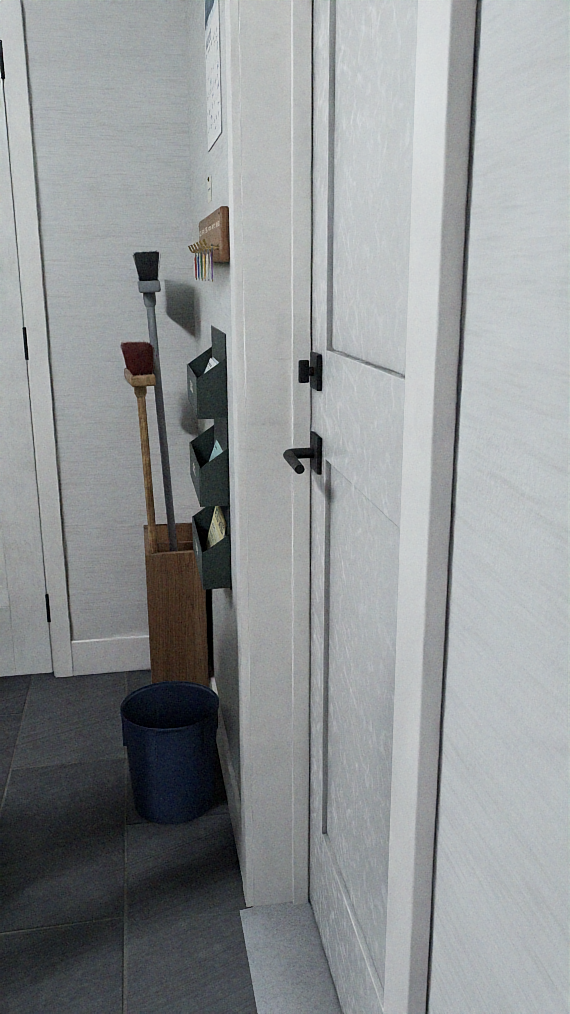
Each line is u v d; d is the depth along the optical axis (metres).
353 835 1.384
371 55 1.067
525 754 0.442
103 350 2.540
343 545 1.350
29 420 2.554
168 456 2.427
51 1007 1.526
